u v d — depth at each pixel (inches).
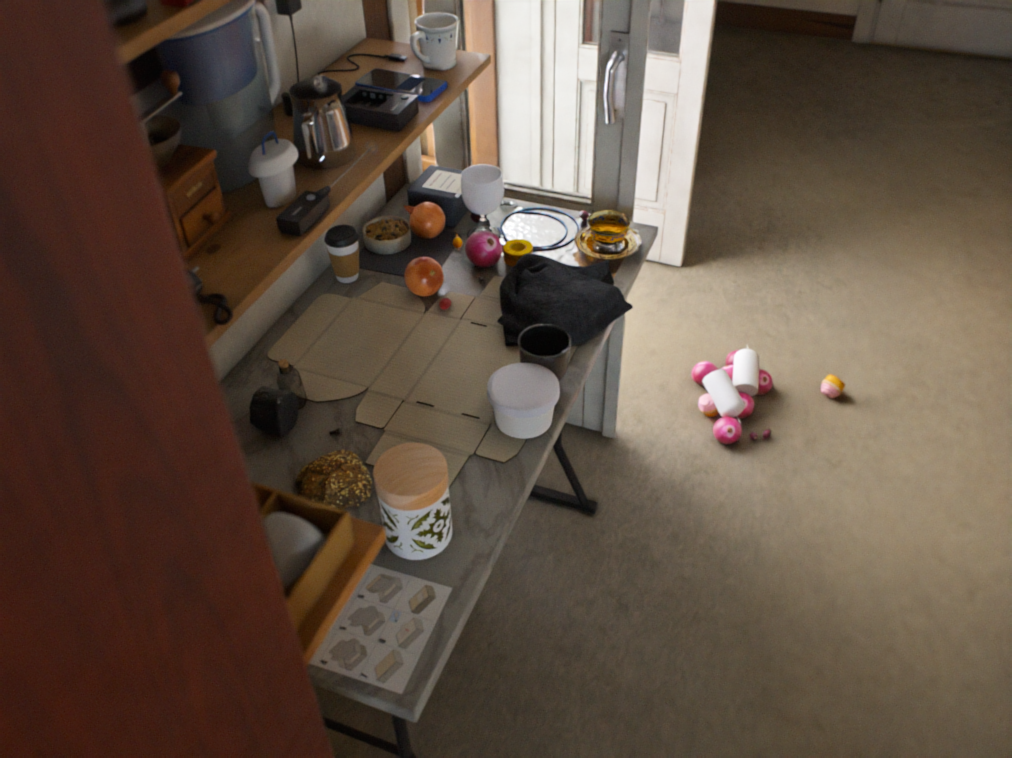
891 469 96.19
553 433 59.29
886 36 178.76
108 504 17.20
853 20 179.16
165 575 19.42
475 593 50.27
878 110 158.69
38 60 13.48
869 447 98.65
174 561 19.60
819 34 183.13
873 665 79.23
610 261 73.75
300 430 60.07
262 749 25.62
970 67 171.04
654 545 89.51
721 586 85.73
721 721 75.74
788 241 128.87
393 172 81.29
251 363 65.32
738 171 144.02
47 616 16.36
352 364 64.77
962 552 87.96
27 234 14.02
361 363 64.83
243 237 50.15
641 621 83.11
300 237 50.00
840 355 110.15
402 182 83.42
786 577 86.31
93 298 15.62
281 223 49.91
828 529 90.45
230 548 21.60
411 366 64.45
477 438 58.94
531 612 84.11
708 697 77.37
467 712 76.90
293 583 32.69
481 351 65.50
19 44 13.12
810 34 183.78
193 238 48.67
